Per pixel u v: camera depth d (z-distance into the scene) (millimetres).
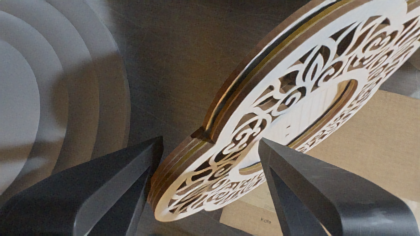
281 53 87
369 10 94
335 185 83
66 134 190
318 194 81
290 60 89
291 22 88
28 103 198
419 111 262
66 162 185
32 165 186
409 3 120
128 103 196
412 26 141
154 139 134
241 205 255
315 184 84
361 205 72
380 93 270
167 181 119
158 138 137
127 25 319
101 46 205
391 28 121
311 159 107
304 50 89
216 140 108
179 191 131
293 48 86
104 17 324
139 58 307
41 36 212
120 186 94
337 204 72
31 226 68
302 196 92
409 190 246
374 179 251
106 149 185
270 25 303
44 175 184
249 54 92
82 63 203
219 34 306
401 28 129
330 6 88
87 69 201
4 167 188
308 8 89
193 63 300
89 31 209
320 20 86
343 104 194
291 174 101
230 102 97
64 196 73
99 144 186
